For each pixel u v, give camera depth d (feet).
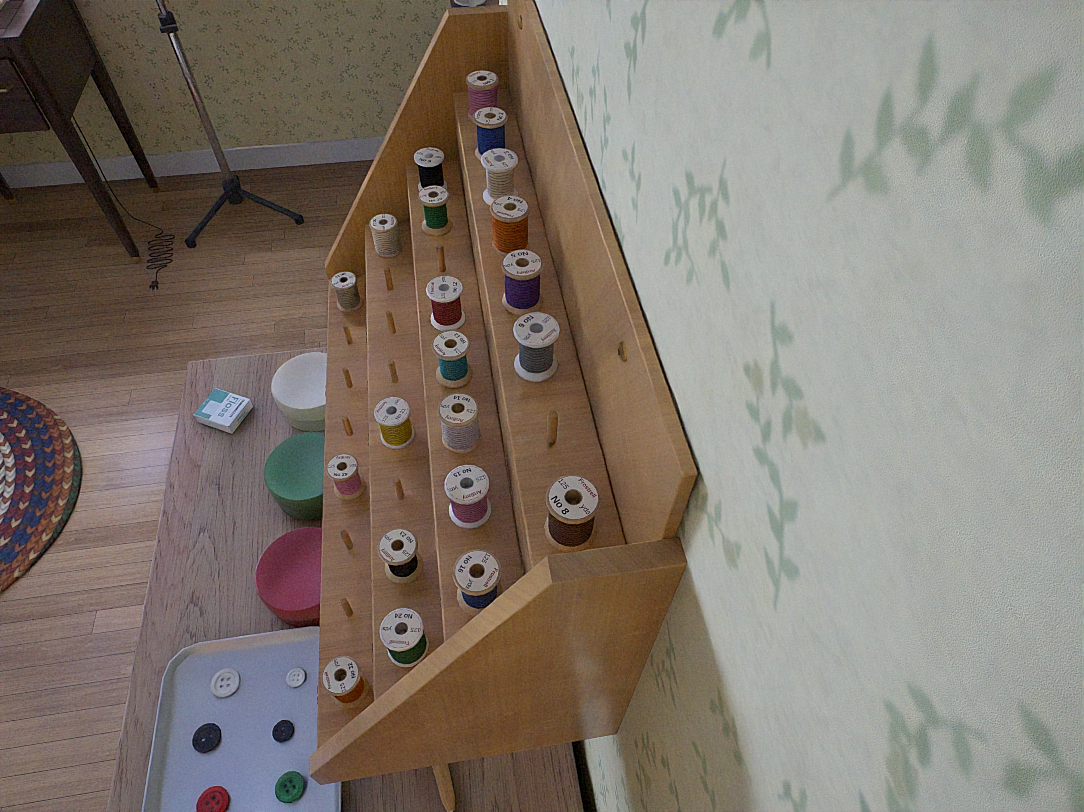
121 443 6.467
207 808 2.055
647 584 0.910
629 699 1.349
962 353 0.360
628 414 1.000
